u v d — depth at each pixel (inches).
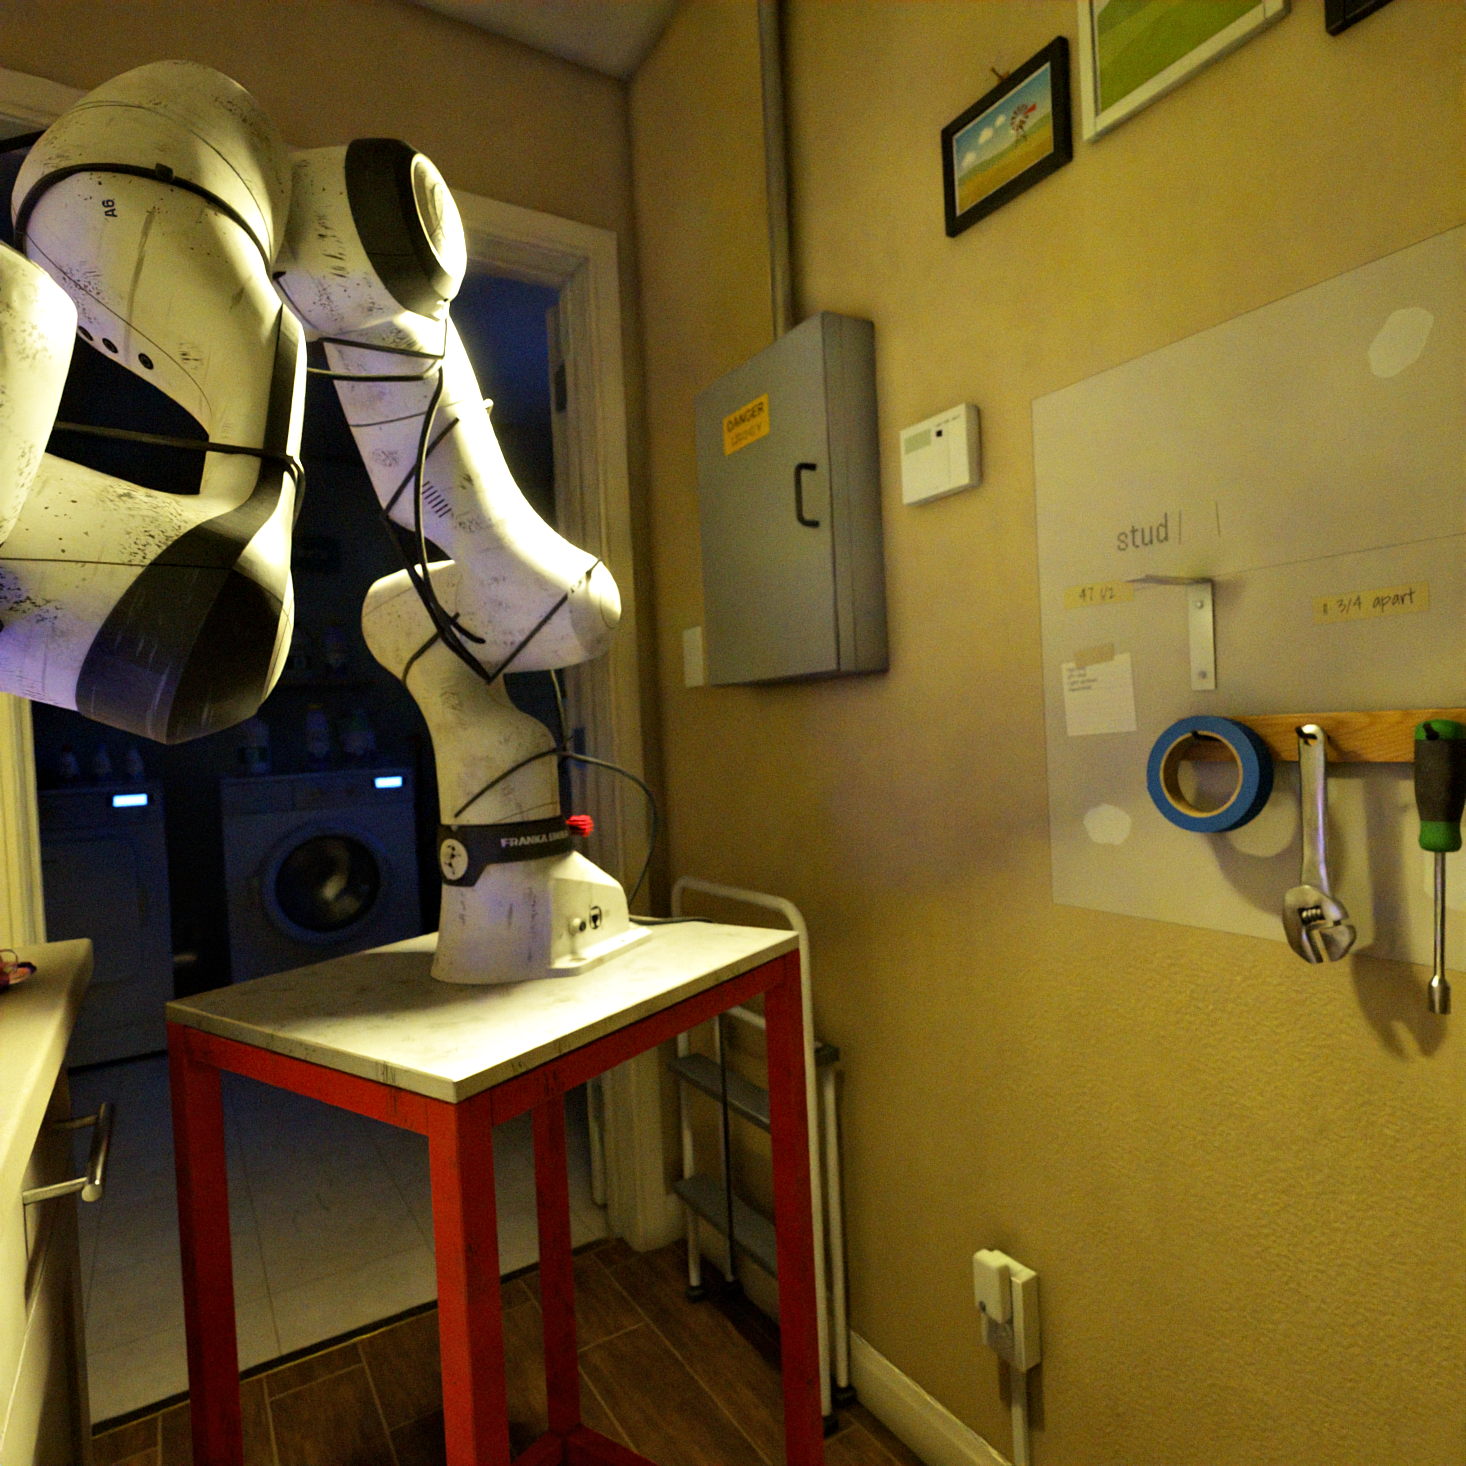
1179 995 37.91
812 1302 37.43
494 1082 24.10
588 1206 82.24
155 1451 55.83
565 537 80.12
